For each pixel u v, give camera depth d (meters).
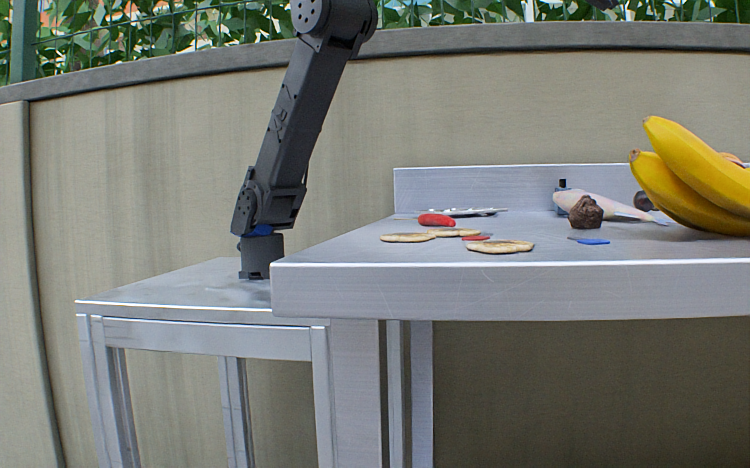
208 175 1.058
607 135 0.908
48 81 1.110
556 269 0.333
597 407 0.947
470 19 1.753
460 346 0.989
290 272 0.367
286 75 0.630
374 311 0.358
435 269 0.348
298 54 0.611
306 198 1.023
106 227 1.117
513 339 0.969
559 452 0.967
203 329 0.553
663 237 0.440
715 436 0.905
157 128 1.073
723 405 0.899
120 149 1.095
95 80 1.083
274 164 0.661
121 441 0.595
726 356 0.892
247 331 0.544
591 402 0.949
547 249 0.391
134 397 1.140
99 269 1.130
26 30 1.197
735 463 0.900
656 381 0.922
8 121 1.121
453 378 0.996
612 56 0.894
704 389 0.904
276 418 1.073
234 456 0.956
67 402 1.185
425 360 0.887
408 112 0.973
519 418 0.977
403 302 0.354
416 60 0.962
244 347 0.546
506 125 0.941
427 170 0.928
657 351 0.918
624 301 0.326
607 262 0.327
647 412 0.929
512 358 0.972
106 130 1.099
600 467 0.954
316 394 0.533
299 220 1.029
